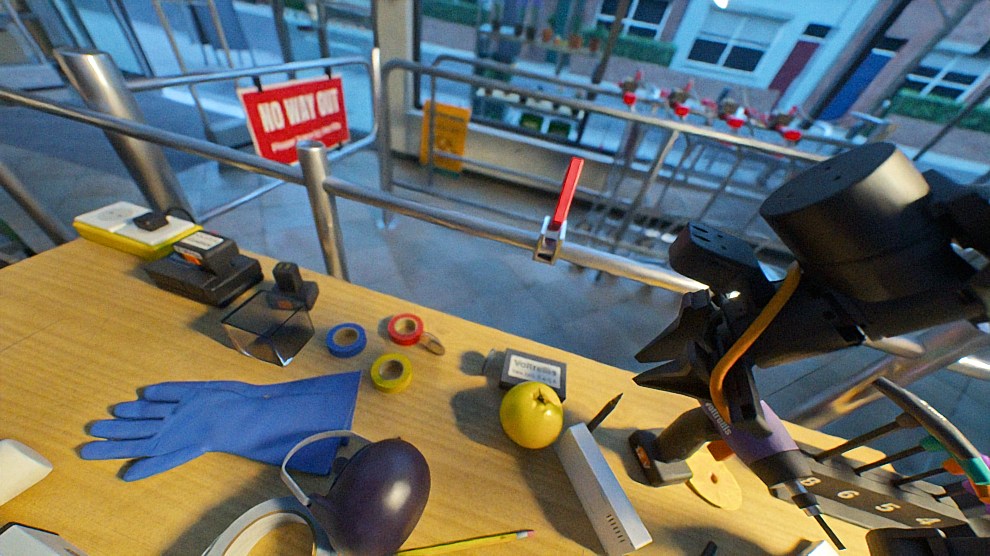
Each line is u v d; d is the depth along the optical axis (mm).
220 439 386
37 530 296
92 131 2555
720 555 387
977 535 522
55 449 367
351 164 2836
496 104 4413
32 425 381
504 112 4531
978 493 346
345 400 445
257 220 2007
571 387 536
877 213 164
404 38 2445
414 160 3053
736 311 240
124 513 335
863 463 442
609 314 1840
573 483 417
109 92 680
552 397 422
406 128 2886
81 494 341
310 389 459
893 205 162
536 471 428
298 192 2338
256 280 593
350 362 508
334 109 1378
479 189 2848
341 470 319
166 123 2885
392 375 502
